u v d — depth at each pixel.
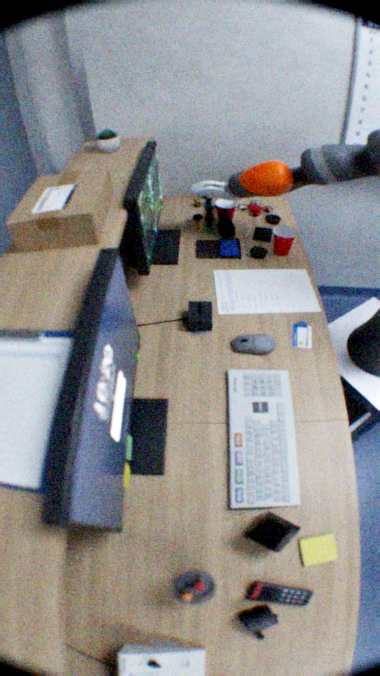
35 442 0.507
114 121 1.171
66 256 0.768
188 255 1.268
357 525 0.711
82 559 0.678
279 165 0.943
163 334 1.060
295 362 0.994
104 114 1.136
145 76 0.982
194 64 0.935
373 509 1.368
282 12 0.674
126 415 0.768
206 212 1.412
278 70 0.939
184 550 0.699
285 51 0.851
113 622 0.574
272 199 1.506
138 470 0.810
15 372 0.583
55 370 0.585
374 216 1.567
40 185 0.810
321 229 1.677
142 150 1.134
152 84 1.018
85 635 0.543
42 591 0.365
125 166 1.048
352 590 0.604
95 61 0.897
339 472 0.799
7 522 0.430
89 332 0.557
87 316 0.577
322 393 0.933
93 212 0.723
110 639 0.541
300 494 0.773
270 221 1.370
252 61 0.911
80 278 0.722
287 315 1.095
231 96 1.068
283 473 0.795
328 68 0.897
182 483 0.801
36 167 1.471
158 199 1.235
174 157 1.345
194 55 0.896
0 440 0.507
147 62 0.921
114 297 0.670
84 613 0.585
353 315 1.227
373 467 1.494
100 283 0.622
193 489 0.791
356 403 1.437
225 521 0.741
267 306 1.114
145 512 0.757
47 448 0.503
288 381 0.945
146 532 0.726
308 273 1.206
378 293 2.082
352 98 0.998
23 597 0.355
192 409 0.917
